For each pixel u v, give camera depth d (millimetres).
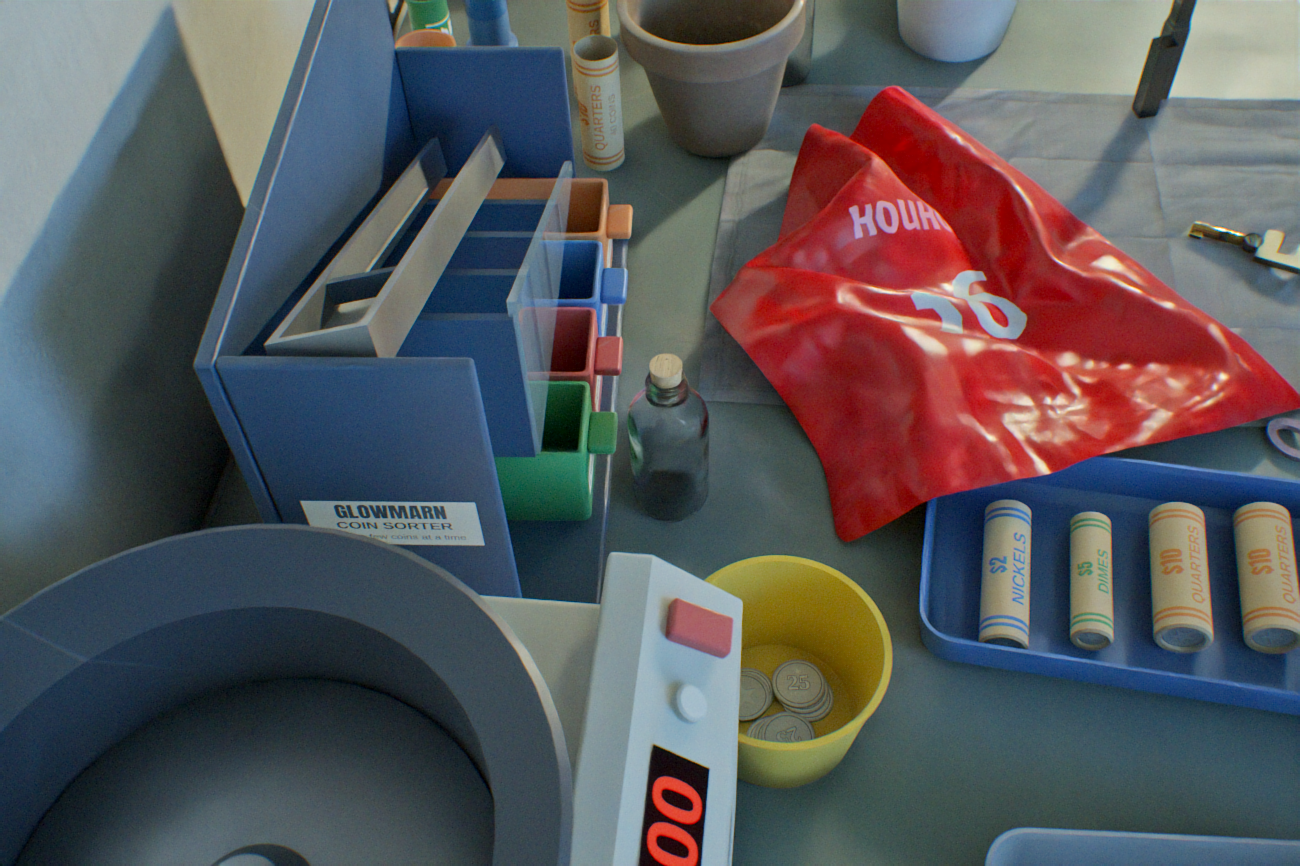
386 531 550
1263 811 579
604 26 862
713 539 679
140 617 403
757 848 577
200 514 713
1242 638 628
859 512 667
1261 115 870
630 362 757
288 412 493
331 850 402
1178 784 588
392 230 642
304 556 407
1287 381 729
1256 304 765
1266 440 706
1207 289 774
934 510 664
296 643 424
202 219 694
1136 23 940
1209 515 671
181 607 406
